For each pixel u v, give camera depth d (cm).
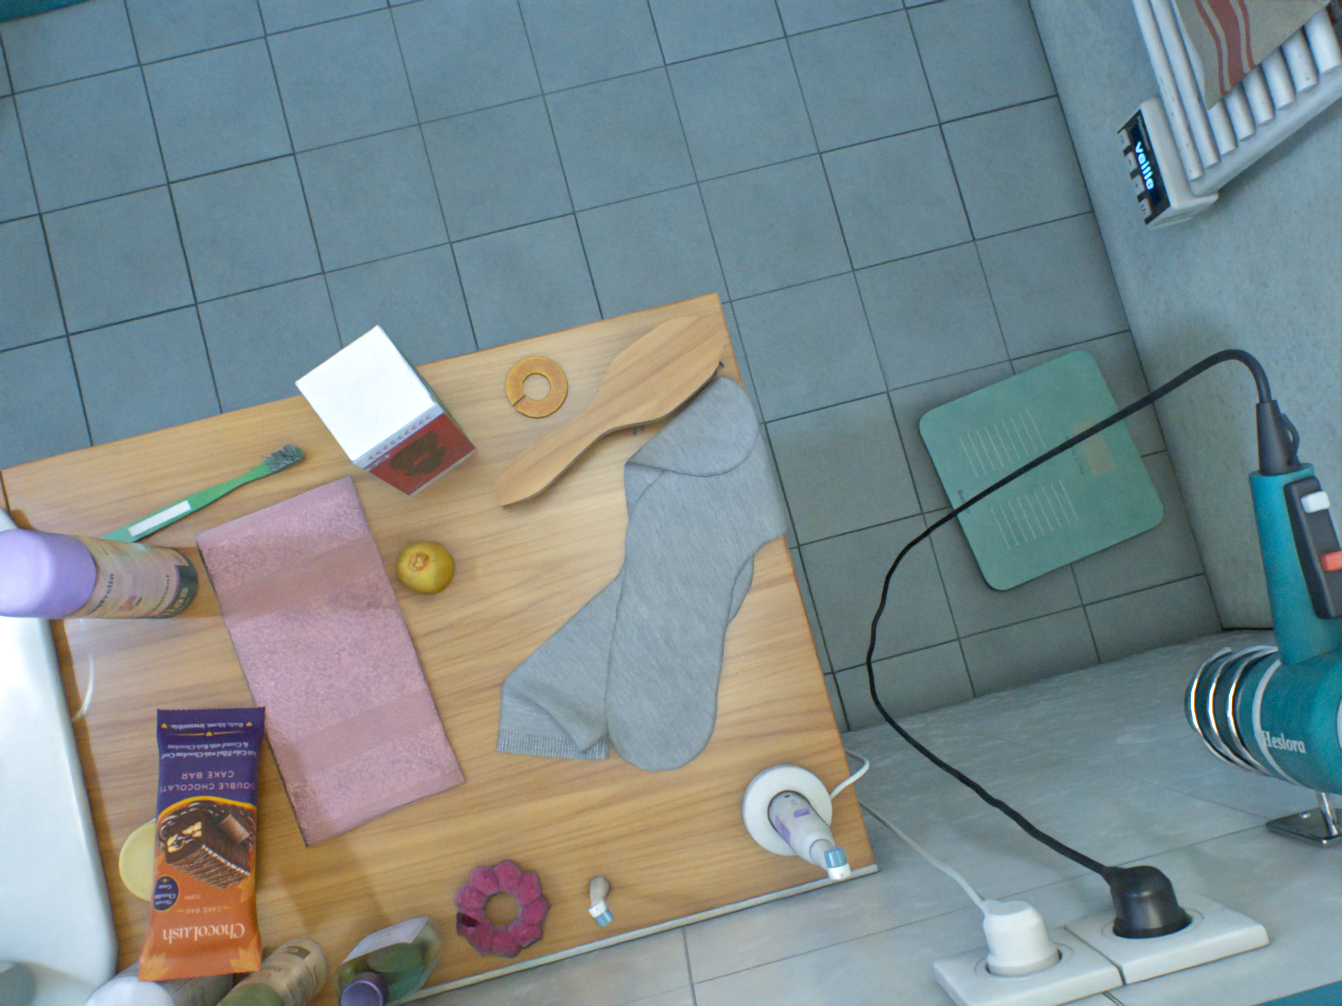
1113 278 183.8
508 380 93.0
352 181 181.9
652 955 83.7
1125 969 57.0
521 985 84.8
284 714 90.0
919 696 176.6
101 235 179.9
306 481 92.2
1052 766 112.2
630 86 184.7
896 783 124.3
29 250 179.4
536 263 181.4
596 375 93.7
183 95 182.5
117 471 91.8
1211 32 127.5
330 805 89.3
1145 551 179.7
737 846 90.4
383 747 89.9
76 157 181.0
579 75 184.6
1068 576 179.0
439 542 92.0
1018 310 182.9
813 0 186.9
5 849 87.1
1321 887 63.0
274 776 89.9
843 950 73.6
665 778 90.7
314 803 89.4
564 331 93.9
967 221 184.1
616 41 185.3
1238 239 148.9
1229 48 124.7
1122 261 180.0
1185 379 74.1
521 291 180.9
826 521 178.8
